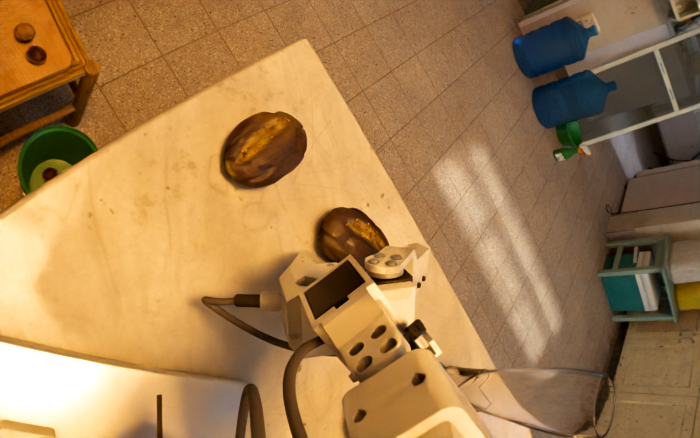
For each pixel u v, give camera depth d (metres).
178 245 0.267
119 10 1.103
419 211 1.701
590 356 2.532
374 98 1.656
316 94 0.357
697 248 2.364
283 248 0.313
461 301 1.773
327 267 0.237
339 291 0.180
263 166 0.290
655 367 2.394
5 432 0.164
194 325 0.263
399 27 1.836
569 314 2.399
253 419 0.116
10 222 0.208
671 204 2.867
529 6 2.719
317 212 0.337
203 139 0.290
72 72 0.715
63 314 0.217
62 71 0.693
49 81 0.686
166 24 1.186
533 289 2.162
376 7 1.767
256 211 0.305
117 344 0.232
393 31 1.805
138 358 0.238
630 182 3.438
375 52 1.709
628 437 2.119
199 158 0.286
